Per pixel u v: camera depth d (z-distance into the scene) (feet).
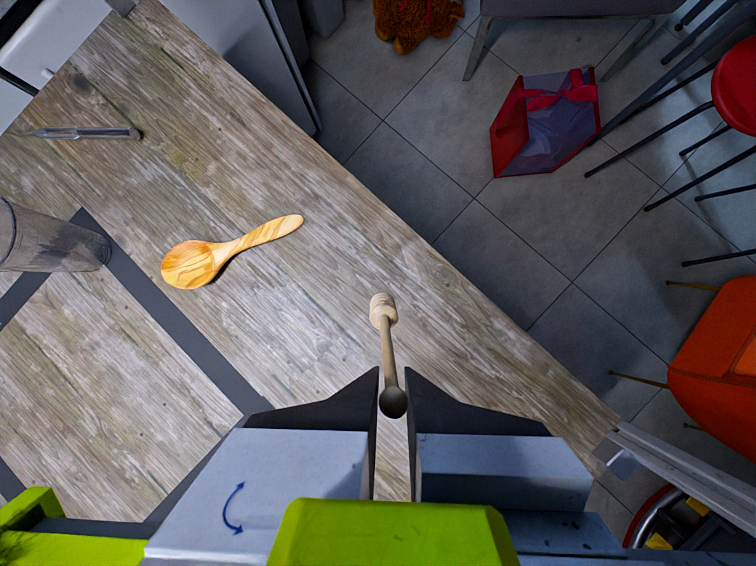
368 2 4.280
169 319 1.231
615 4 2.916
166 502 1.197
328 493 0.175
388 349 0.446
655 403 3.733
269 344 1.193
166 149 1.268
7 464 1.261
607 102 3.948
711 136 3.399
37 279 1.289
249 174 1.233
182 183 1.255
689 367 2.744
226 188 1.238
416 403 0.284
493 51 4.102
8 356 1.284
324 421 0.249
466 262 4.001
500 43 4.099
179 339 1.223
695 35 3.481
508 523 0.184
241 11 2.285
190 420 1.205
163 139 1.272
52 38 1.639
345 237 1.188
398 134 4.155
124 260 1.259
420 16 3.651
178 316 1.228
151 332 1.236
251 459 0.201
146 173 1.271
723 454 3.643
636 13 2.998
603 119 3.942
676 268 3.786
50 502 0.212
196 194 1.248
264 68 2.790
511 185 3.999
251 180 1.231
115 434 1.228
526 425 0.239
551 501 0.189
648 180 3.862
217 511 0.165
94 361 1.250
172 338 1.226
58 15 1.596
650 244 3.824
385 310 0.578
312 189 1.208
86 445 1.236
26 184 1.315
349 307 1.174
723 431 2.498
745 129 2.433
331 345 1.173
